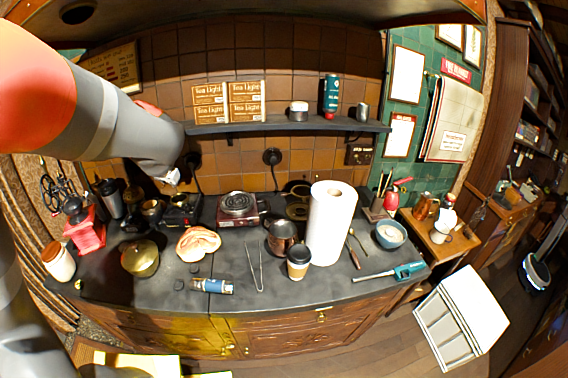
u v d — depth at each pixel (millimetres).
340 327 750
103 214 731
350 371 898
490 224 846
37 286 670
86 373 195
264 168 871
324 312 597
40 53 66
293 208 831
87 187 813
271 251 651
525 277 913
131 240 661
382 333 1086
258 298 510
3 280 69
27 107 73
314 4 470
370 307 661
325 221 505
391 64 665
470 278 901
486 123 815
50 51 80
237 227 745
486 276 1237
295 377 903
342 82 696
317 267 595
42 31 173
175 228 730
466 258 1041
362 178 955
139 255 504
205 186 888
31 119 83
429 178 1032
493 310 643
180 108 690
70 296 429
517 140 634
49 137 120
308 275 571
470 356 549
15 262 98
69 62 119
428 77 694
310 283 548
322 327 707
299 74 671
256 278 565
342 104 747
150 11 393
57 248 428
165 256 615
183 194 804
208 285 503
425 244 853
